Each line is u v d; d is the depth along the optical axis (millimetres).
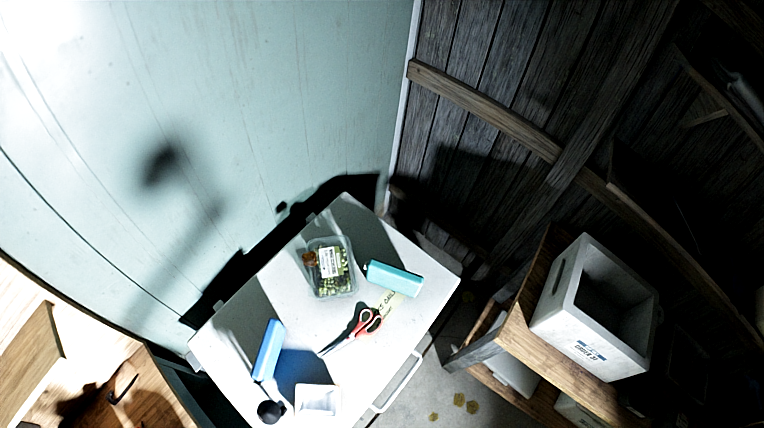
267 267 926
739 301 414
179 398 628
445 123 1277
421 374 1523
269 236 1051
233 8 474
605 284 842
